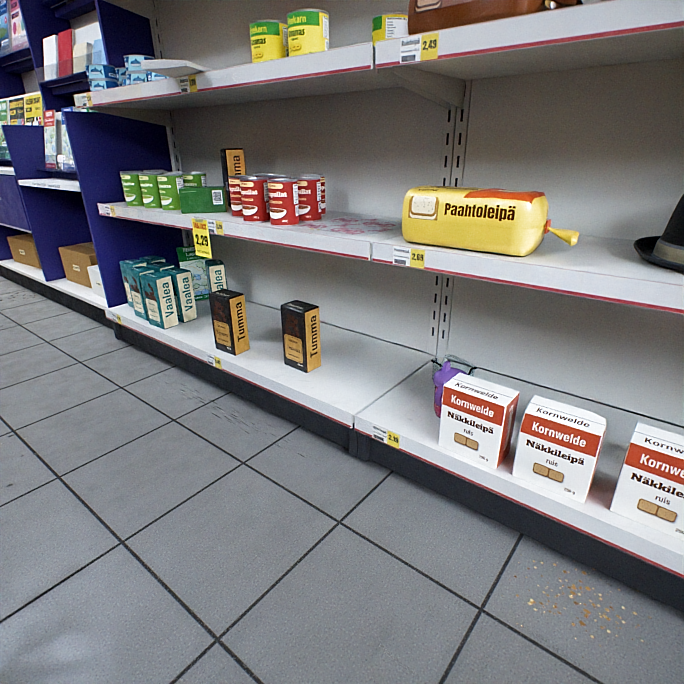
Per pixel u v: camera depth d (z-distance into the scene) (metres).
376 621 0.717
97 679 0.643
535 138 0.957
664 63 0.792
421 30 0.732
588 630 0.699
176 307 1.545
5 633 0.706
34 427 1.229
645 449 0.675
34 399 1.367
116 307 1.721
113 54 1.570
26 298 2.297
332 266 1.438
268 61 0.917
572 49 0.692
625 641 0.683
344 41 1.163
